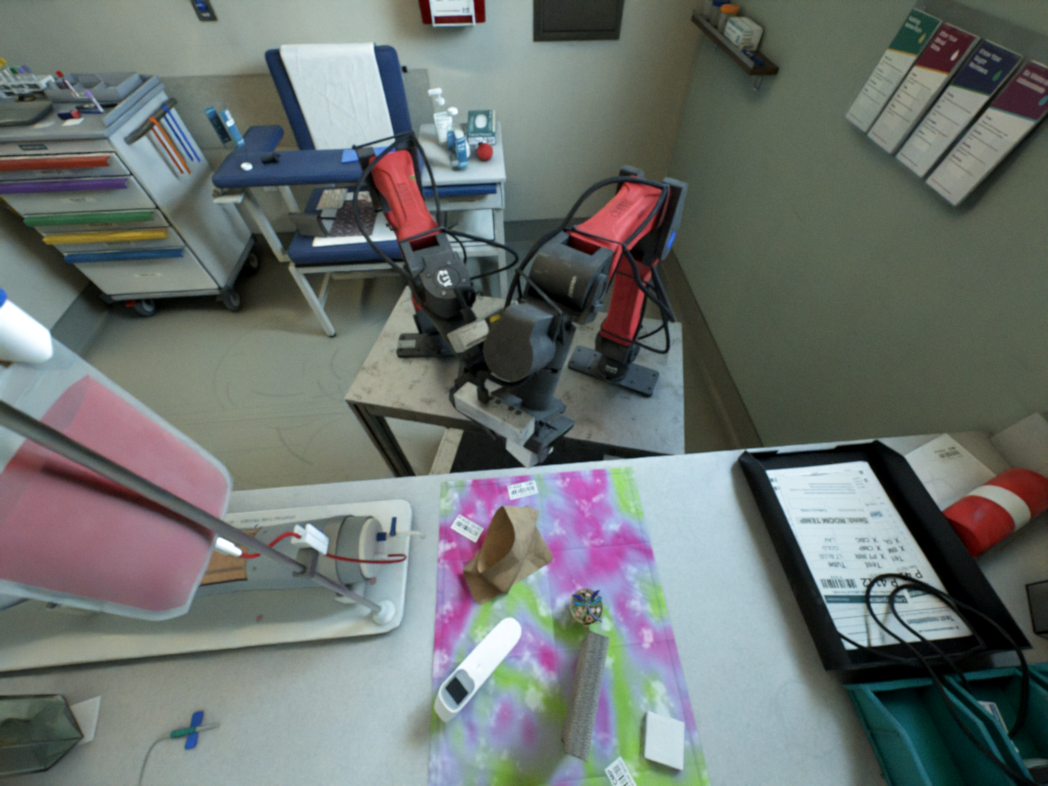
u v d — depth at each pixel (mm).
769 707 577
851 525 717
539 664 605
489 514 734
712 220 1873
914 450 809
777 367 1490
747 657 611
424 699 582
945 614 638
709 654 613
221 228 2086
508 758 545
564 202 2426
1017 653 557
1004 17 767
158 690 587
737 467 788
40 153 1534
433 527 722
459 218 1986
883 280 1050
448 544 704
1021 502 673
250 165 1486
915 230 960
